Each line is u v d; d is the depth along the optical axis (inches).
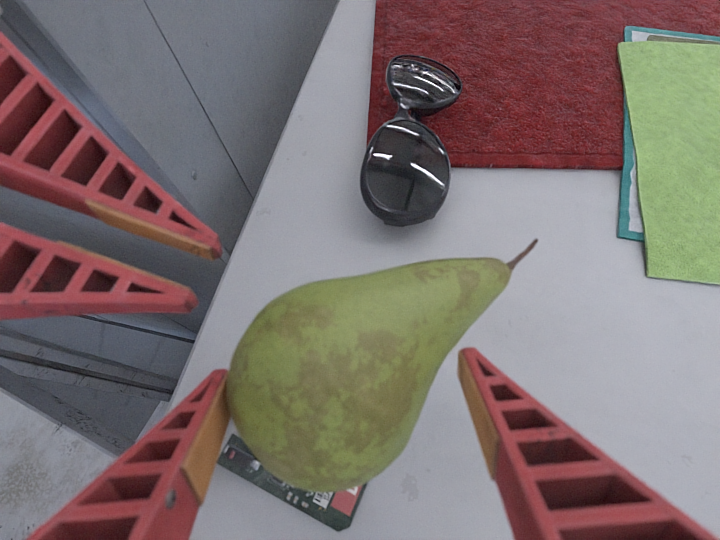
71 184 4.04
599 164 9.74
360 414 3.61
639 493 2.82
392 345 3.92
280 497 7.09
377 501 7.07
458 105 10.73
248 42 11.85
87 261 3.89
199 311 23.70
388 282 4.32
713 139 9.62
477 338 8.22
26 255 3.98
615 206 9.41
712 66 10.65
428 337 4.20
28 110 4.24
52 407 10.65
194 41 9.47
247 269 9.09
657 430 7.37
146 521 2.89
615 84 10.83
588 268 8.78
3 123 4.01
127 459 3.46
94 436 9.75
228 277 9.03
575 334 8.18
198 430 3.74
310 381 3.56
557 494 3.06
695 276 8.47
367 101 11.15
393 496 7.09
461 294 4.46
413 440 7.46
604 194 9.57
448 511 6.96
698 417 7.43
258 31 12.29
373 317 3.96
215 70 10.51
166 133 9.19
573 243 9.05
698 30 11.60
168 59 8.80
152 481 3.35
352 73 11.64
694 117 9.94
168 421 3.85
